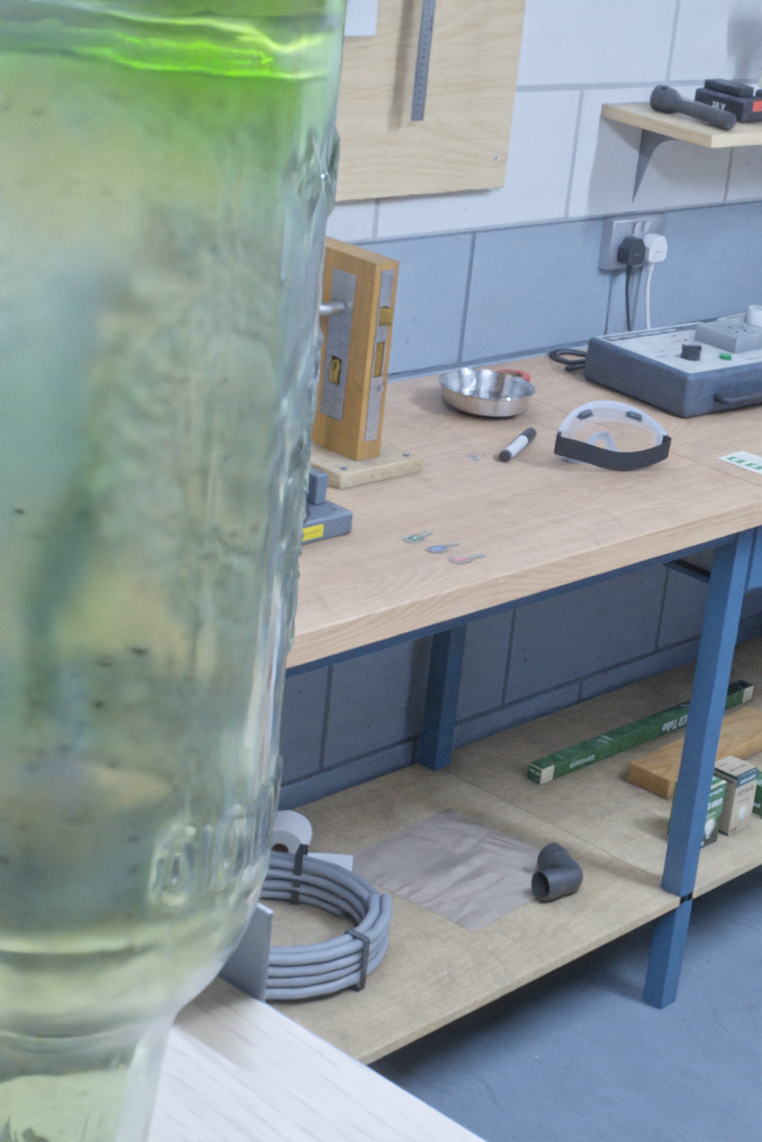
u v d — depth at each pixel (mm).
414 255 3508
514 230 3682
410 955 3270
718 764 3781
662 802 3866
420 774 3818
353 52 3228
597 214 3845
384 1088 452
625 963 3752
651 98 3758
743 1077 3489
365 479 3064
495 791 3804
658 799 3874
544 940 3371
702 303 4183
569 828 3721
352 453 3084
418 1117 445
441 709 3800
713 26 3936
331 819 3618
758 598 4695
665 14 3817
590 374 3702
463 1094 3327
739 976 3771
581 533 3022
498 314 3718
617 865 3628
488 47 3453
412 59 3329
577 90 3699
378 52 3268
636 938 3835
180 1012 466
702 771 3493
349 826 3606
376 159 3336
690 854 3547
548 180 3711
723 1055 3538
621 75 3775
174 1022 462
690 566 3487
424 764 3849
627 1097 3388
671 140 3945
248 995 476
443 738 3829
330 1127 437
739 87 3797
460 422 3395
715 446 3488
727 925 3927
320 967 3091
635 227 3895
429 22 3288
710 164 4061
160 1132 427
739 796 3769
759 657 4548
